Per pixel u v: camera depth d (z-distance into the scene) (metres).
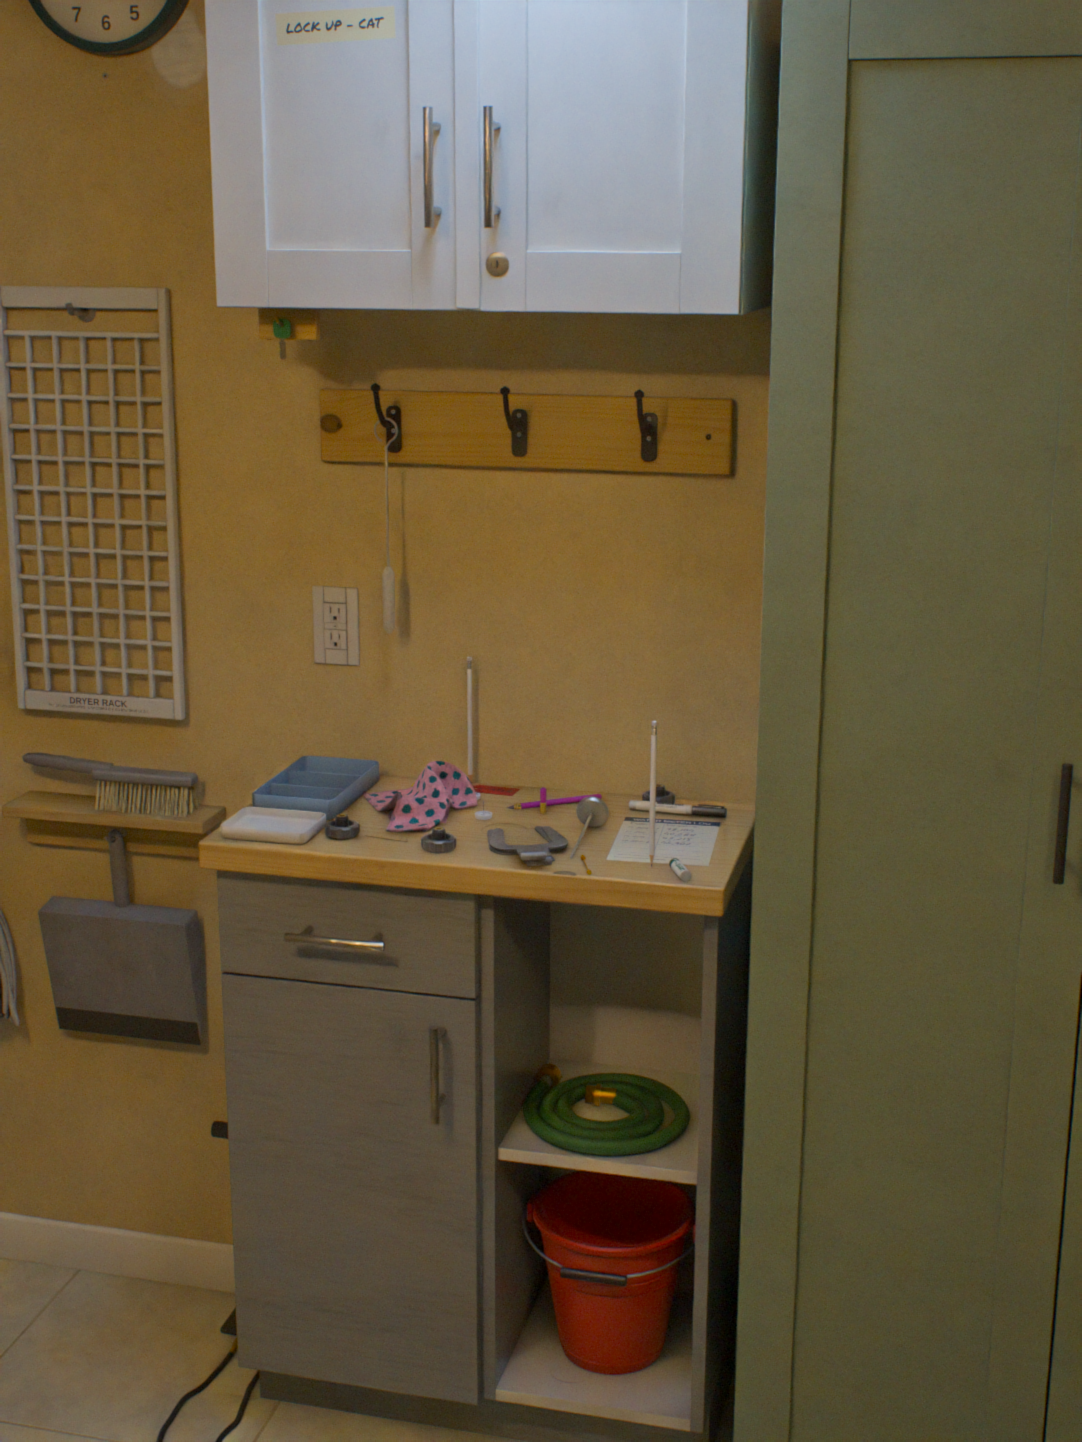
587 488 2.543
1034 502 1.992
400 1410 2.689
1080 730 2.032
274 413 2.629
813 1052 2.213
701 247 2.151
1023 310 1.946
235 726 2.767
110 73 2.565
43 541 2.770
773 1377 2.326
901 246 1.960
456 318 2.530
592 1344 2.586
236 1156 2.560
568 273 2.196
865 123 1.939
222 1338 2.892
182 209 2.588
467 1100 2.448
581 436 2.506
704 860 2.355
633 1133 2.502
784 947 2.180
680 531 2.526
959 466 2.002
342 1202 2.536
